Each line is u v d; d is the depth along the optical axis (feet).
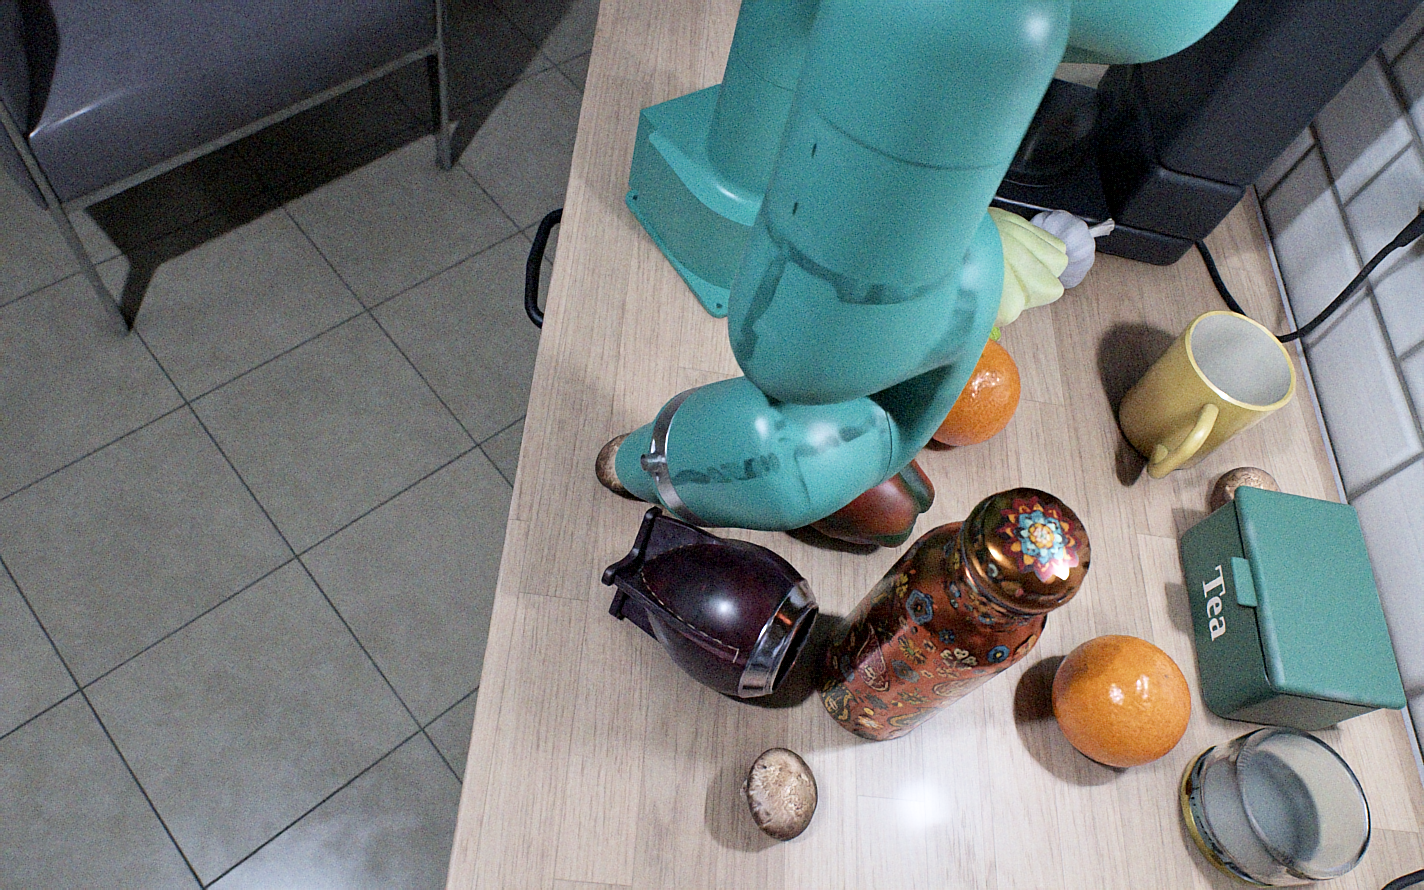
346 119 6.328
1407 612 2.197
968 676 1.534
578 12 7.216
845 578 2.081
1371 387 2.392
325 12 4.789
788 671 1.869
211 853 4.201
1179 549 2.267
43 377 5.113
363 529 5.027
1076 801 1.933
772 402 1.446
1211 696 2.054
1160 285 2.677
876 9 0.937
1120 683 1.810
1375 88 2.514
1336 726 2.115
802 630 1.886
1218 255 2.779
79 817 4.177
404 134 6.352
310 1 4.735
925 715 1.752
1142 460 2.373
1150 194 2.469
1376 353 2.391
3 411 4.986
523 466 2.074
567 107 6.725
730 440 1.464
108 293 5.027
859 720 1.848
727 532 2.084
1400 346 2.323
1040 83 0.987
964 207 1.083
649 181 2.338
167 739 4.387
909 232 1.090
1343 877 1.952
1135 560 2.231
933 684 1.592
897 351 1.254
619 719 1.855
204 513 4.918
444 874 4.325
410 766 4.518
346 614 4.803
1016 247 2.208
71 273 5.437
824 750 1.895
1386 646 1.943
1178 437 2.255
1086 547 1.379
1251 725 2.080
